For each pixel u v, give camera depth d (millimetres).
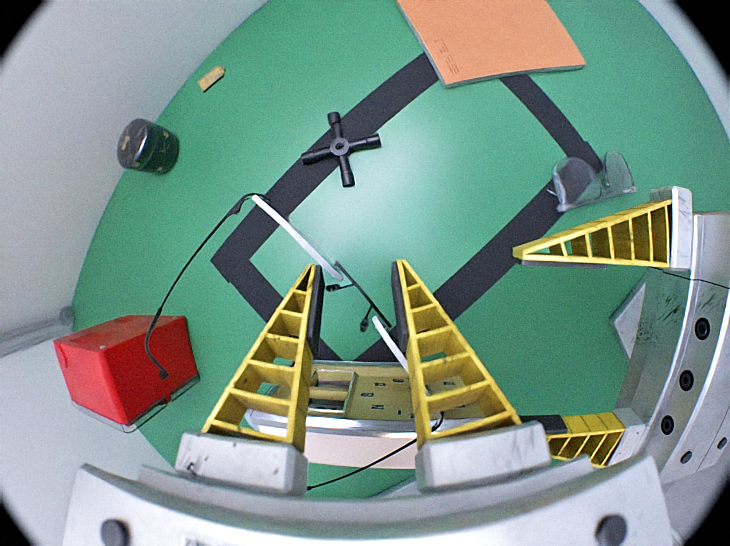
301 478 53
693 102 169
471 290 274
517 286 267
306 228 286
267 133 274
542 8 191
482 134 248
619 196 232
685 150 194
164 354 274
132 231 317
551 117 231
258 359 74
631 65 190
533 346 274
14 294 215
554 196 247
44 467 176
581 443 75
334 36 246
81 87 153
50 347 314
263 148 278
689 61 144
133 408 211
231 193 290
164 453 387
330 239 284
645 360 78
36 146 147
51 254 262
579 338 265
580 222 246
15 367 221
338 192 276
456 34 219
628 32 175
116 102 211
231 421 64
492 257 266
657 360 66
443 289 278
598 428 73
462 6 209
